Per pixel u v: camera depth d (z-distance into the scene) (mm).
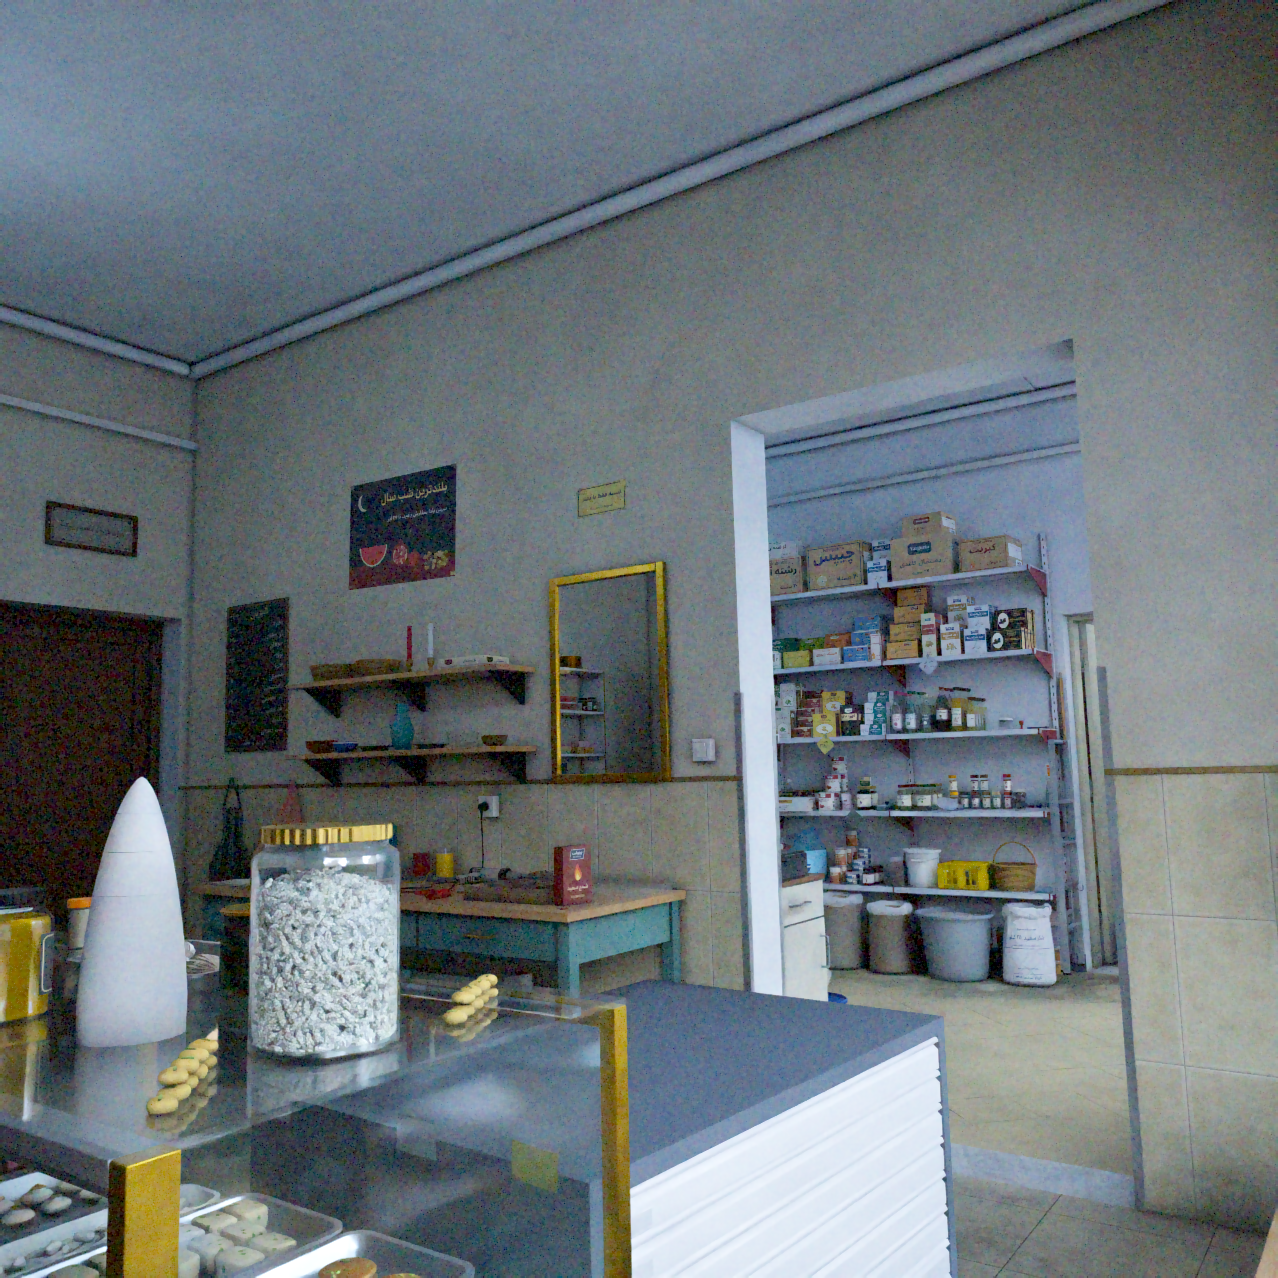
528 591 4488
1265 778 2910
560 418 4463
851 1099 1917
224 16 3254
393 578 4970
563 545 4399
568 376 4456
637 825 4078
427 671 4452
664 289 4207
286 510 5473
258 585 5558
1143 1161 3006
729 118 3830
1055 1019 5205
